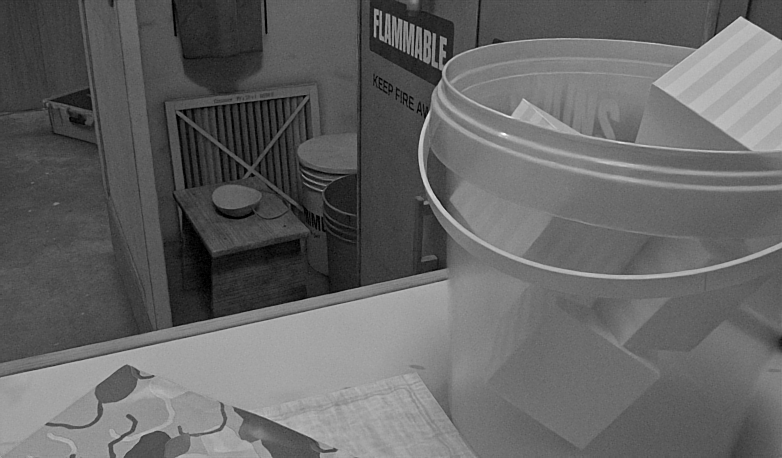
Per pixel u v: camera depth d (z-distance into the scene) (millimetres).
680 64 316
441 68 1090
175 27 2227
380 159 1360
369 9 1303
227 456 381
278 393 434
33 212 2685
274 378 447
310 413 415
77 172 3034
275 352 471
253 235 1876
